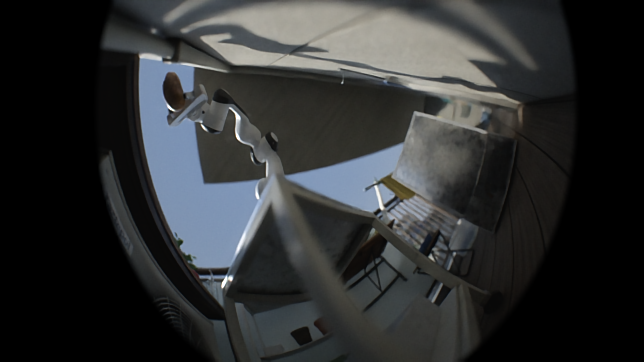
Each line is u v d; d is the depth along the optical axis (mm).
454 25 142
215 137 1494
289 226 180
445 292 479
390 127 3696
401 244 377
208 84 1367
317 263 131
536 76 93
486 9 80
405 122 4182
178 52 233
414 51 311
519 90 231
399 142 4140
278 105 1979
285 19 231
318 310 86
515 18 55
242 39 349
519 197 213
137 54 95
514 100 411
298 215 208
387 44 309
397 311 494
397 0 139
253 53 583
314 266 124
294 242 159
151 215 104
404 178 926
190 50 311
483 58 191
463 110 2390
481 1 76
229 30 263
